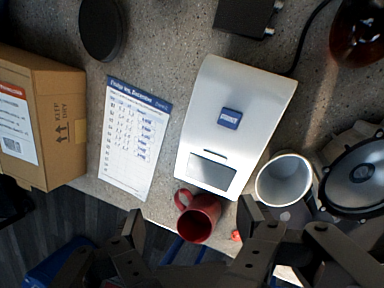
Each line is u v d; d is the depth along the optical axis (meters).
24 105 0.396
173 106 0.435
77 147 0.533
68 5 0.402
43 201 2.016
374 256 0.400
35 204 2.084
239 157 0.336
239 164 0.344
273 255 0.087
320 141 0.382
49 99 0.411
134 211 0.147
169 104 0.434
